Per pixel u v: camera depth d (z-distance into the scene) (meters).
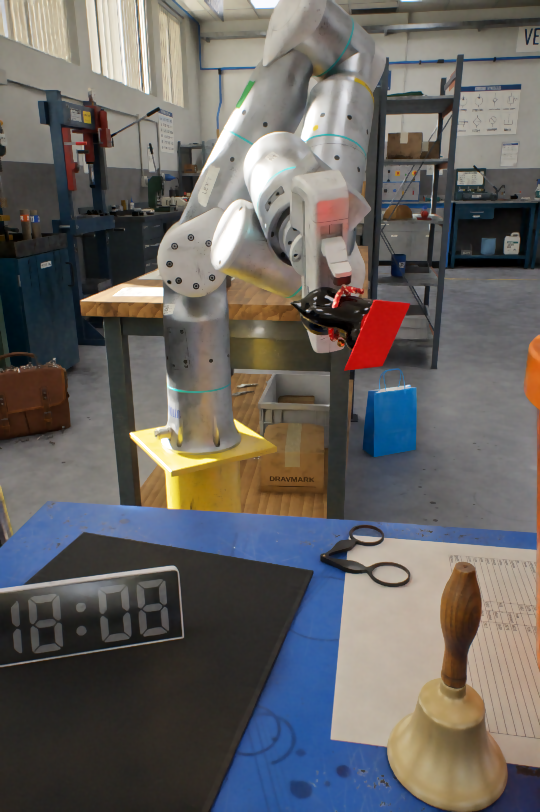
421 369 4.183
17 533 0.770
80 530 0.775
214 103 9.207
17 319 3.610
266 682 0.538
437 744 0.435
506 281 7.766
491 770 0.441
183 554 0.717
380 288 7.351
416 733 0.450
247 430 1.345
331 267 0.626
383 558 0.712
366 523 0.786
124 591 0.574
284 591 0.651
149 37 7.224
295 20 0.947
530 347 0.477
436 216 4.407
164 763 0.461
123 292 1.827
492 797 0.433
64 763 0.462
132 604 0.575
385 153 8.767
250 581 0.668
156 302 1.675
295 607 0.627
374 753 0.472
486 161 8.951
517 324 5.459
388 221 3.930
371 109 0.979
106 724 0.494
